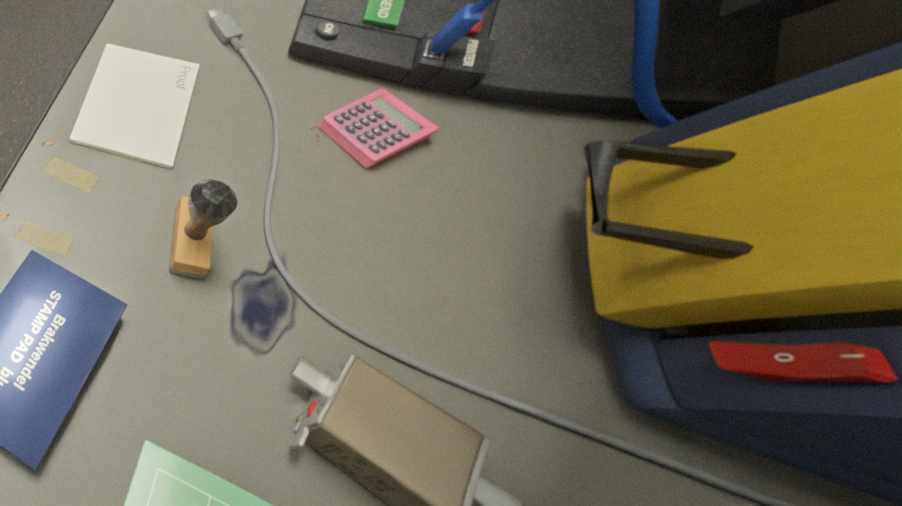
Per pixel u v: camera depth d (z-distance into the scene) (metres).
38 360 0.296
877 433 0.264
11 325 0.306
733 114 0.334
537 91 0.393
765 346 0.273
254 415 0.295
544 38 0.416
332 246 0.348
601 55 0.404
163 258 0.345
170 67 0.429
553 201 0.365
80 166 0.384
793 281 0.267
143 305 0.328
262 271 0.340
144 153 0.384
